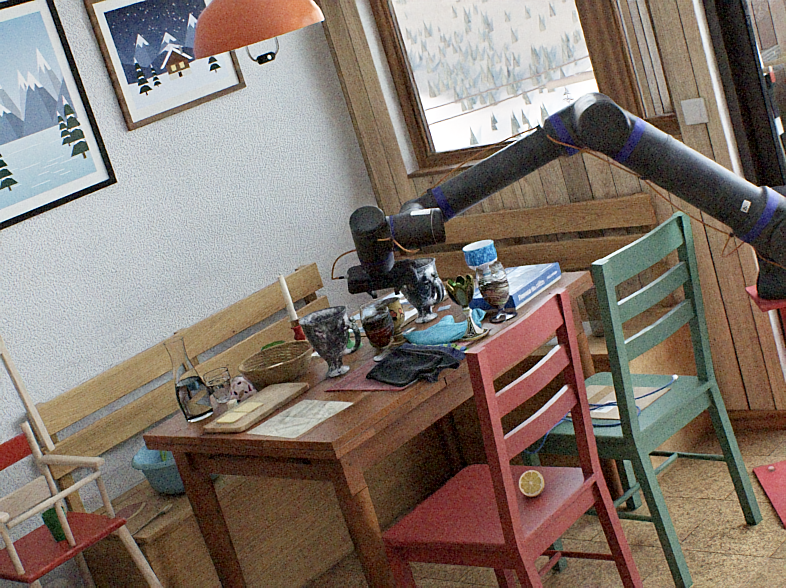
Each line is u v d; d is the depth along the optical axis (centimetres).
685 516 418.0
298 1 376.0
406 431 374.1
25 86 429.1
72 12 443.8
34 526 425.5
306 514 452.3
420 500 491.1
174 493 430.2
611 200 460.8
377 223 370.8
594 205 466.0
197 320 474.2
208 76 481.2
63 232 437.7
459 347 385.5
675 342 459.4
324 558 457.1
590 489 353.8
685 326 464.2
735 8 423.3
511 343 322.6
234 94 490.7
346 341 397.5
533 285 416.2
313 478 366.6
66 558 381.7
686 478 443.2
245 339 483.1
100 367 445.3
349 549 465.5
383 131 523.0
